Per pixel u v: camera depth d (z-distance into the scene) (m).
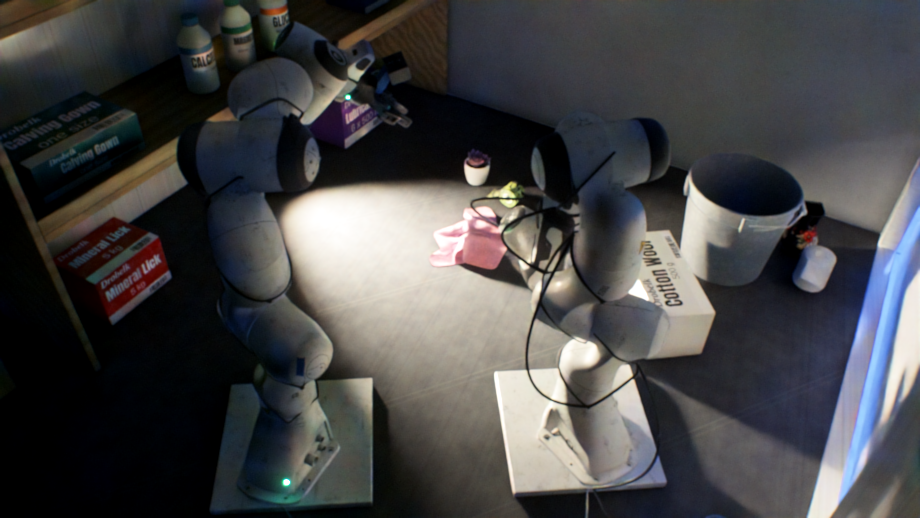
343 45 2.051
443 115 2.572
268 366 1.272
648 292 1.731
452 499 1.474
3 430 1.560
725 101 2.166
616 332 1.313
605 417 1.484
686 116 2.257
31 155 1.486
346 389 1.649
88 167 1.566
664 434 1.604
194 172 1.123
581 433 1.476
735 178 2.014
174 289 1.896
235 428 1.563
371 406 1.617
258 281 1.167
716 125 2.224
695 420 1.633
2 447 1.529
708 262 1.930
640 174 1.151
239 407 1.604
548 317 1.361
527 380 1.683
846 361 1.774
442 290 1.921
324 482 1.474
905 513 0.837
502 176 2.308
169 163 1.655
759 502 1.485
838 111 2.014
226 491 1.452
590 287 1.238
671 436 1.600
